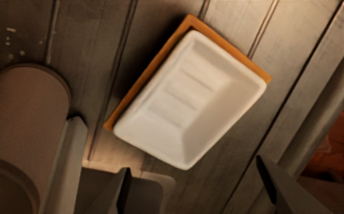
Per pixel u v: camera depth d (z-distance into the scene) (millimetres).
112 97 308
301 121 348
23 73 257
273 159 371
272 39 299
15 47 272
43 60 280
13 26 263
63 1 258
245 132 351
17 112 210
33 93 236
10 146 183
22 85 239
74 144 269
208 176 376
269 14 286
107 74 295
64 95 276
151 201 344
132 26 276
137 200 338
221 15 281
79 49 280
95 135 326
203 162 364
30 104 224
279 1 282
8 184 235
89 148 334
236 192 390
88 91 301
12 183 236
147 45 286
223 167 372
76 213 298
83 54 283
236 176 382
